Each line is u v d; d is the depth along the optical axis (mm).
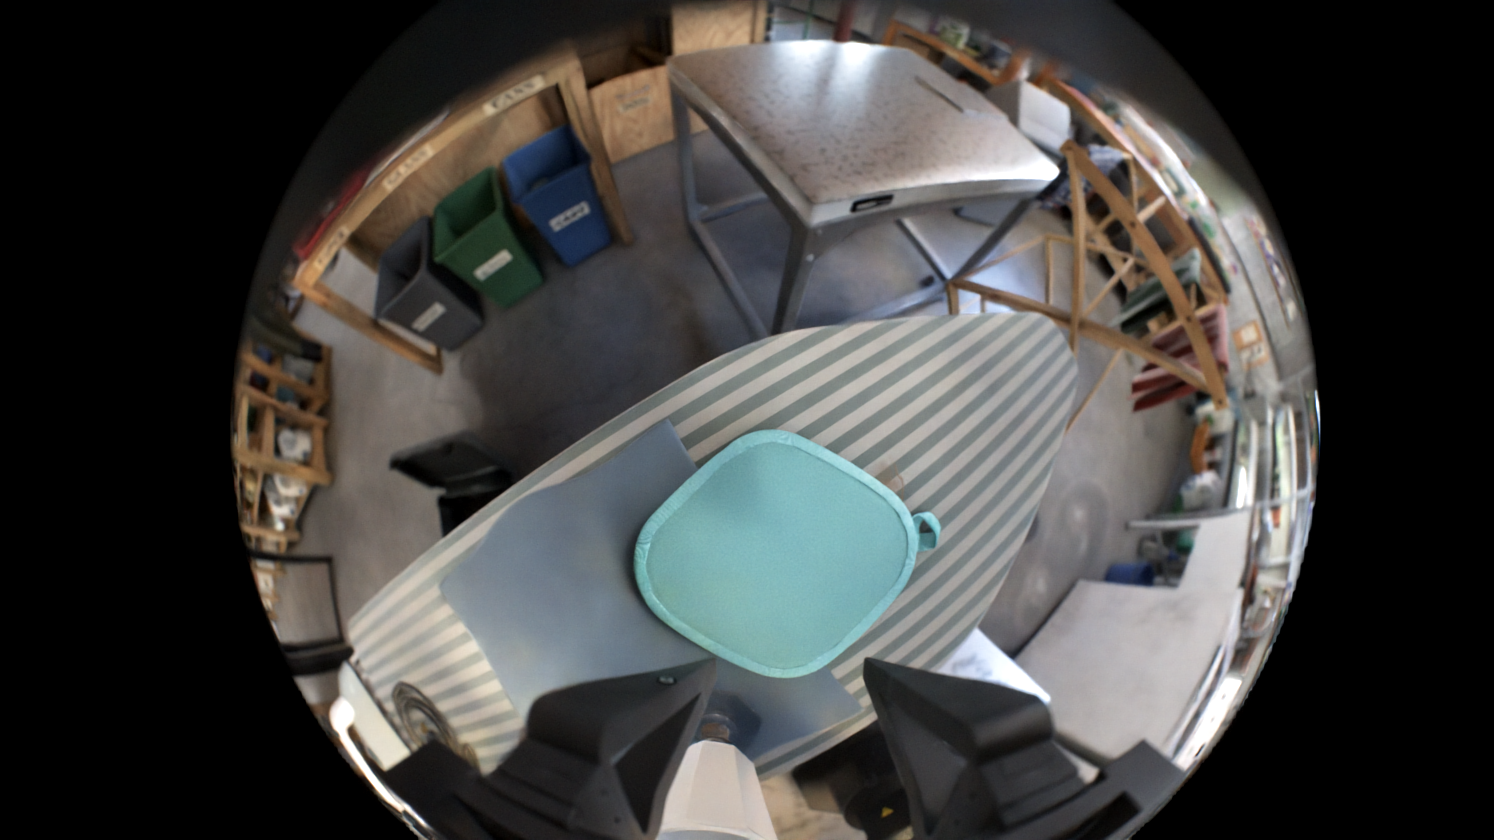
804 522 259
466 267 847
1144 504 1316
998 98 913
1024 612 1126
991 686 60
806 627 244
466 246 778
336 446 909
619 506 258
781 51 601
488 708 195
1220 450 1148
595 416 1133
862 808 228
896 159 506
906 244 1432
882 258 1394
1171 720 249
